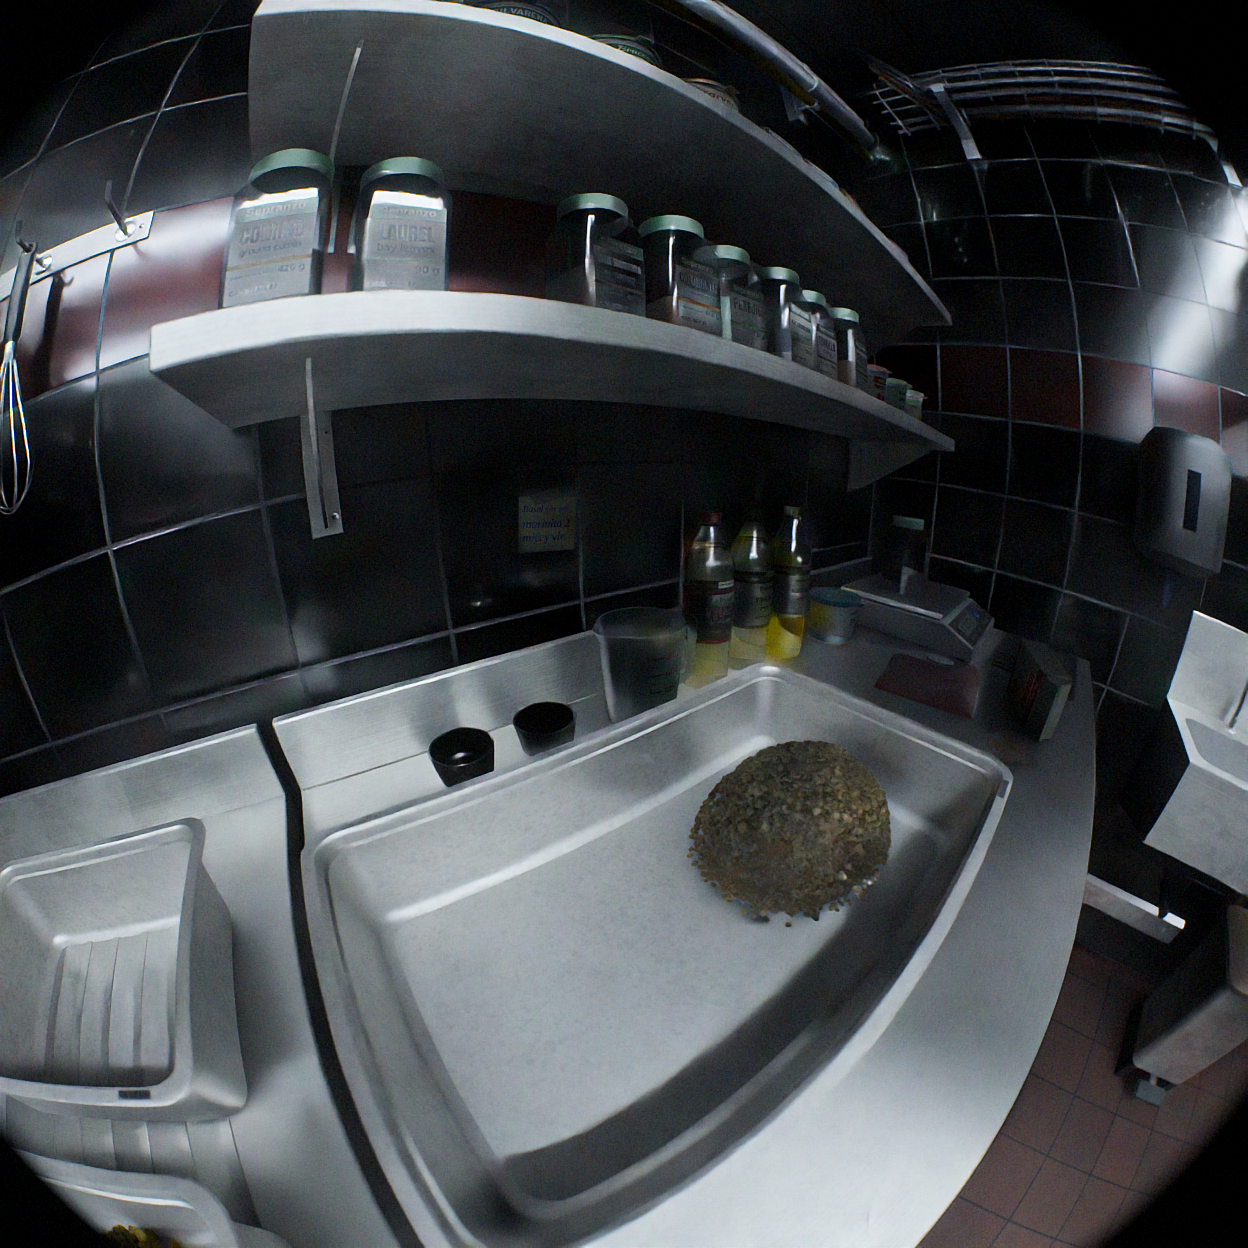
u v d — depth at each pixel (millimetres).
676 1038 214
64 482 205
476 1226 63
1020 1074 107
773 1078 170
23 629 198
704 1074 186
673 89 204
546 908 325
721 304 412
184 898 181
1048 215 357
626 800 429
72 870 160
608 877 357
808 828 294
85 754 274
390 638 505
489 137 272
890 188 655
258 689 418
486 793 339
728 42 308
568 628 655
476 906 323
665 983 257
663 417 636
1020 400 677
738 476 769
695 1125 152
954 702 553
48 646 227
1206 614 367
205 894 223
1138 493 469
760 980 250
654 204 453
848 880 282
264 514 375
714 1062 194
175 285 213
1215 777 238
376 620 488
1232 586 288
